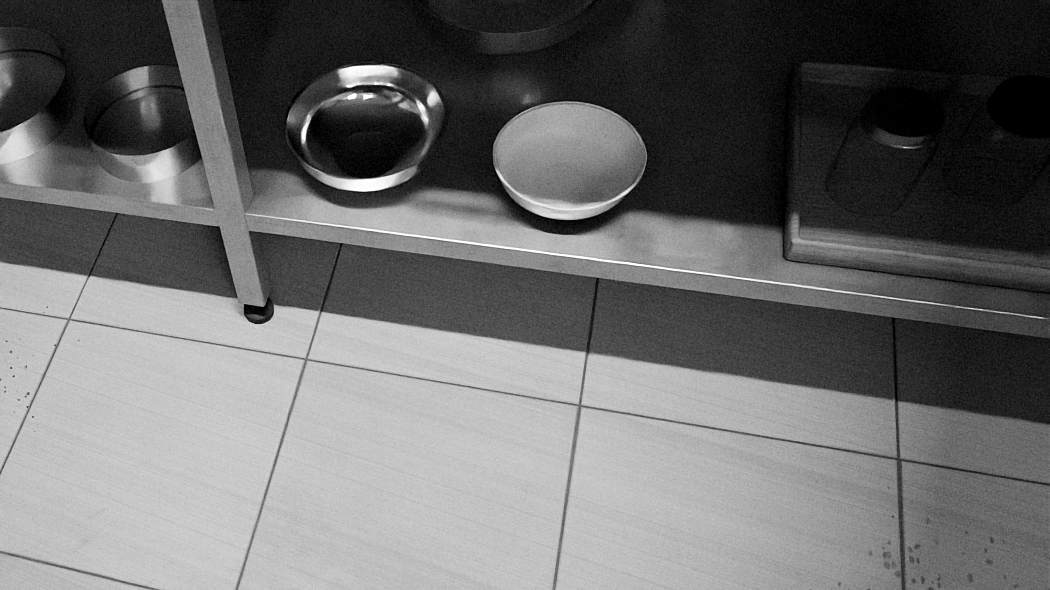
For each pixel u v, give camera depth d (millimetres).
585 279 1310
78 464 1274
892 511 1091
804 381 1188
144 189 1209
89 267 1446
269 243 1421
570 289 1305
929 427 1136
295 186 1176
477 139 1173
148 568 1184
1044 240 984
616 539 1120
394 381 1270
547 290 1310
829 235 1023
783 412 1171
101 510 1234
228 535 1191
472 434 1215
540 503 1155
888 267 991
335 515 1185
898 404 1156
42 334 1393
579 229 1083
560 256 1070
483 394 1242
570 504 1150
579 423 1203
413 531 1160
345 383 1279
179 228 1460
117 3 1408
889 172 1053
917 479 1106
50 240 1485
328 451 1231
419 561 1140
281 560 1165
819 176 1064
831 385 1180
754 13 1216
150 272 1424
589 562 1111
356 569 1146
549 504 1153
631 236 1068
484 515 1158
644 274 1056
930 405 1149
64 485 1260
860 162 1066
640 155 1069
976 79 1078
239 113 1255
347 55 1282
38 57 1362
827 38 1177
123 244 1460
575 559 1115
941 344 1188
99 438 1290
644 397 1208
